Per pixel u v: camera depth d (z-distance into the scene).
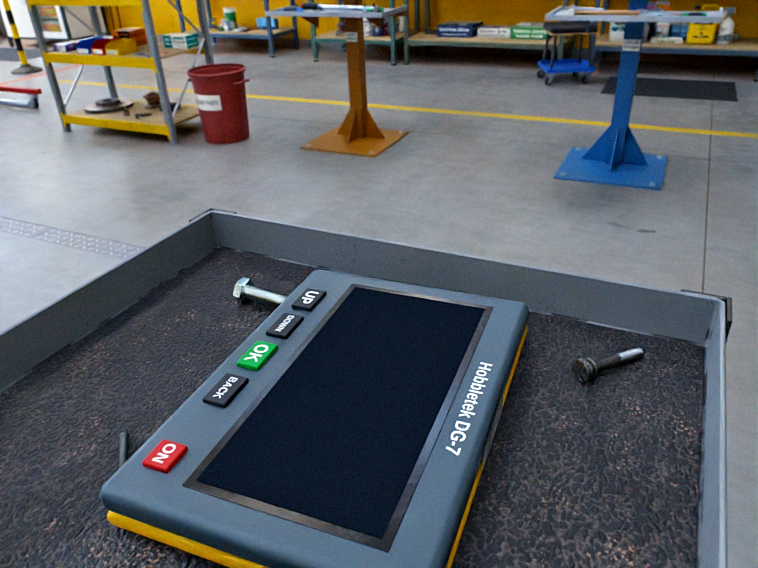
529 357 0.432
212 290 0.533
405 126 4.014
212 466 0.314
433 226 2.659
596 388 0.400
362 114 3.709
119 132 4.179
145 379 0.429
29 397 0.417
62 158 3.725
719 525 0.264
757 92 4.389
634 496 0.325
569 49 5.617
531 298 0.480
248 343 0.409
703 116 3.927
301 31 6.799
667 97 4.374
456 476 0.303
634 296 0.442
